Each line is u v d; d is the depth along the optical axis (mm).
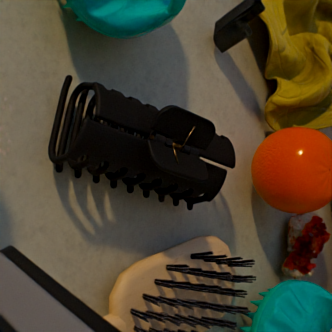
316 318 398
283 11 418
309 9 438
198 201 356
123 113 298
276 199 385
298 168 369
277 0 417
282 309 386
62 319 51
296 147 373
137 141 303
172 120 303
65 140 310
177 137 311
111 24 295
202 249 362
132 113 303
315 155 371
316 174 370
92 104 321
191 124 311
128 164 305
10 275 58
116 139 295
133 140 302
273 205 394
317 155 372
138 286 326
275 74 429
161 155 298
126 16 295
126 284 323
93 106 322
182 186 333
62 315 51
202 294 362
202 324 344
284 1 428
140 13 297
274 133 397
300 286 401
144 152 307
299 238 437
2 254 62
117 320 318
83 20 298
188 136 313
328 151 379
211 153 340
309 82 436
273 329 382
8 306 54
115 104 296
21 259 61
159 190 345
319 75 433
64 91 310
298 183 370
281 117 432
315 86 424
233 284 382
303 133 380
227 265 378
